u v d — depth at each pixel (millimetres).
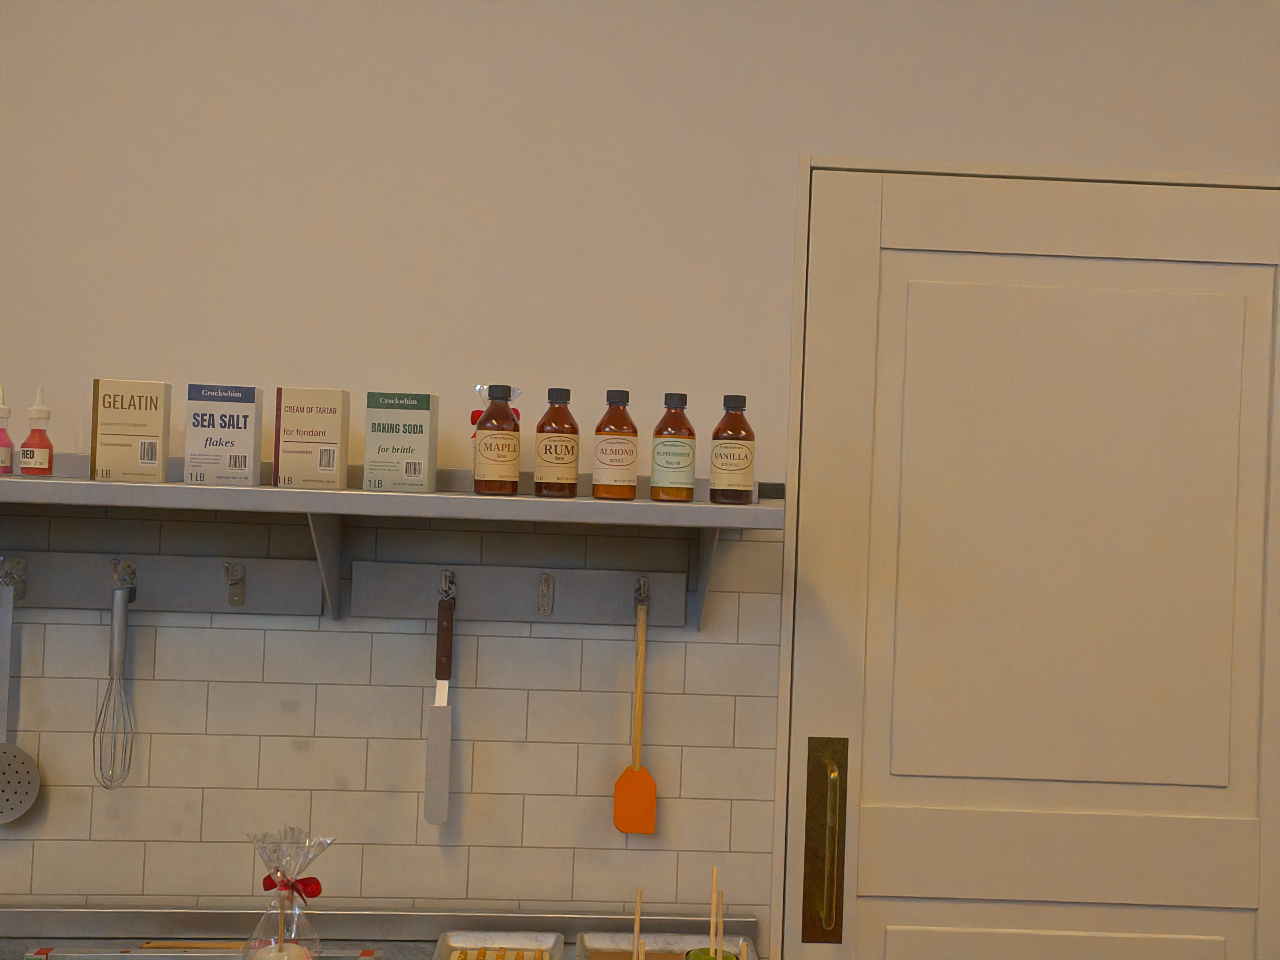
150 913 1706
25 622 1721
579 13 1764
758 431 1775
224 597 1729
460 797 1750
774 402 1776
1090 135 1802
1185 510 1809
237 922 1712
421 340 1751
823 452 1780
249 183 1739
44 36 1726
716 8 1775
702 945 1712
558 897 1757
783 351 1777
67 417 1725
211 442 1563
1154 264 1813
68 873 1722
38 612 1722
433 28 1754
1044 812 1794
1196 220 1809
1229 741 1811
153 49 1734
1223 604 1811
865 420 1783
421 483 1573
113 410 1546
